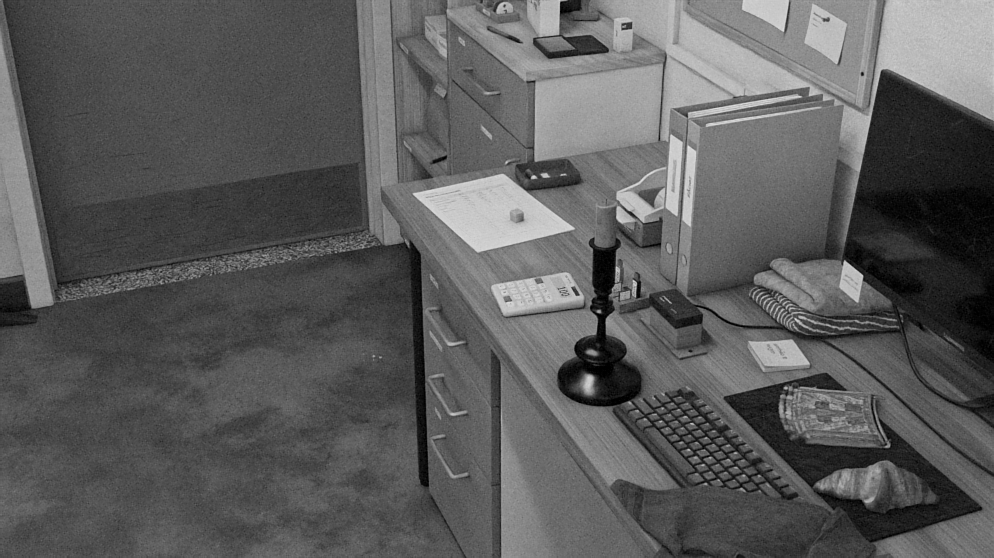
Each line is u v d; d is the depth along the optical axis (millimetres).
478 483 2495
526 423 2376
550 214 2497
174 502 2884
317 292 3749
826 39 2233
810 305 2064
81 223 3735
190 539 2771
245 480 2955
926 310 1822
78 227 3737
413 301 2700
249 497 2899
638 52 2817
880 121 1869
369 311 3648
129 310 3661
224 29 3637
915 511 1681
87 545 2755
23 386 3311
